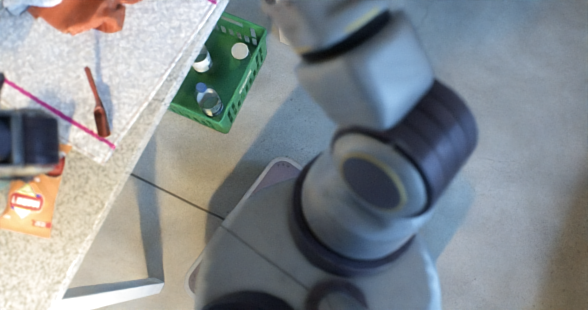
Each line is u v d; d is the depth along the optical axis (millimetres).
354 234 587
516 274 1800
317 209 615
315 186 603
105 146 979
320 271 691
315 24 436
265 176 1579
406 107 481
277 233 701
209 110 1765
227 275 689
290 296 684
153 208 1836
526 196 1860
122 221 1824
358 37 448
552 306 1777
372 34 452
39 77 1008
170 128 1900
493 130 1912
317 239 664
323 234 634
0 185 721
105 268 1789
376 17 452
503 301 1779
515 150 1896
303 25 443
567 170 1882
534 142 1904
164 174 1862
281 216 706
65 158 948
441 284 1790
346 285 681
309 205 636
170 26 1034
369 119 473
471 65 1967
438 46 1982
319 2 433
